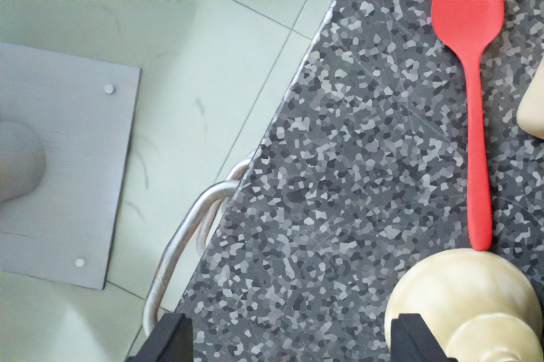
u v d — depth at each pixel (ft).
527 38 1.028
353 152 1.052
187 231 1.341
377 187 1.057
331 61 1.038
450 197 1.056
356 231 1.065
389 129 1.047
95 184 3.881
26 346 4.037
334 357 1.088
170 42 3.825
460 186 1.054
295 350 1.088
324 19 1.033
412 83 1.039
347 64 1.038
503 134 1.044
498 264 1.041
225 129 3.871
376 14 1.029
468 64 1.004
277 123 1.050
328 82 1.041
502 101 1.039
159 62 3.839
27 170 3.602
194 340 1.090
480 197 1.033
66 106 3.836
